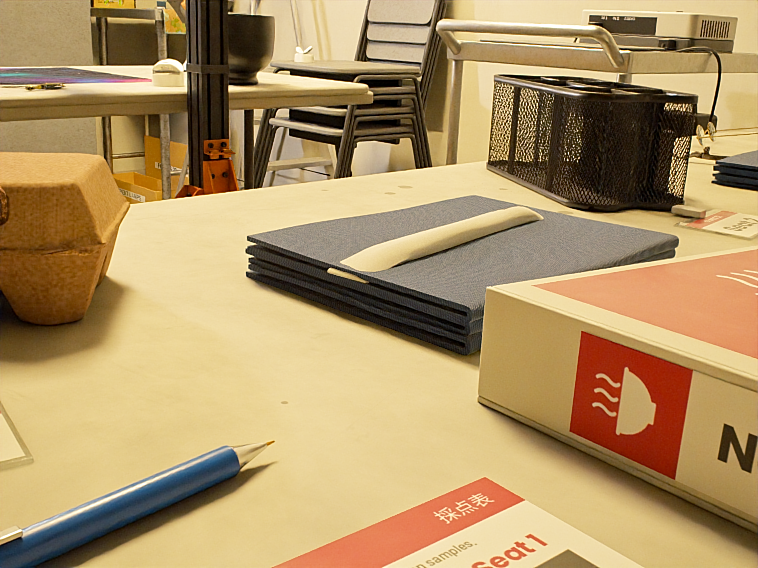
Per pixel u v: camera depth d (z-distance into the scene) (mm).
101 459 295
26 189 393
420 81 3001
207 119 1692
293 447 309
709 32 1904
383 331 429
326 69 2695
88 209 407
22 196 393
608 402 302
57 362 374
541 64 1706
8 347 388
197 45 1652
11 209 392
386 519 265
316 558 245
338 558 245
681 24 1870
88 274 414
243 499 274
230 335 414
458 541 256
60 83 1636
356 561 244
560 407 319
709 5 2339
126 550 246
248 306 457
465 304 397
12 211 392
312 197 741
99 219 419
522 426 333
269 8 3738
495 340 339
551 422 324
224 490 279
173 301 459
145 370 370
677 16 1874
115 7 3988
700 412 274
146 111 1664
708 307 337
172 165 4096
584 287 350
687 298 348
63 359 377
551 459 309
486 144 2994
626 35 1974
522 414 335
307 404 344
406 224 548
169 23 3528
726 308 338
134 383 356
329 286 462
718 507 276
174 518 262
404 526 262
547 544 256
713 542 262
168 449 304
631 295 344
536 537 259
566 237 532
